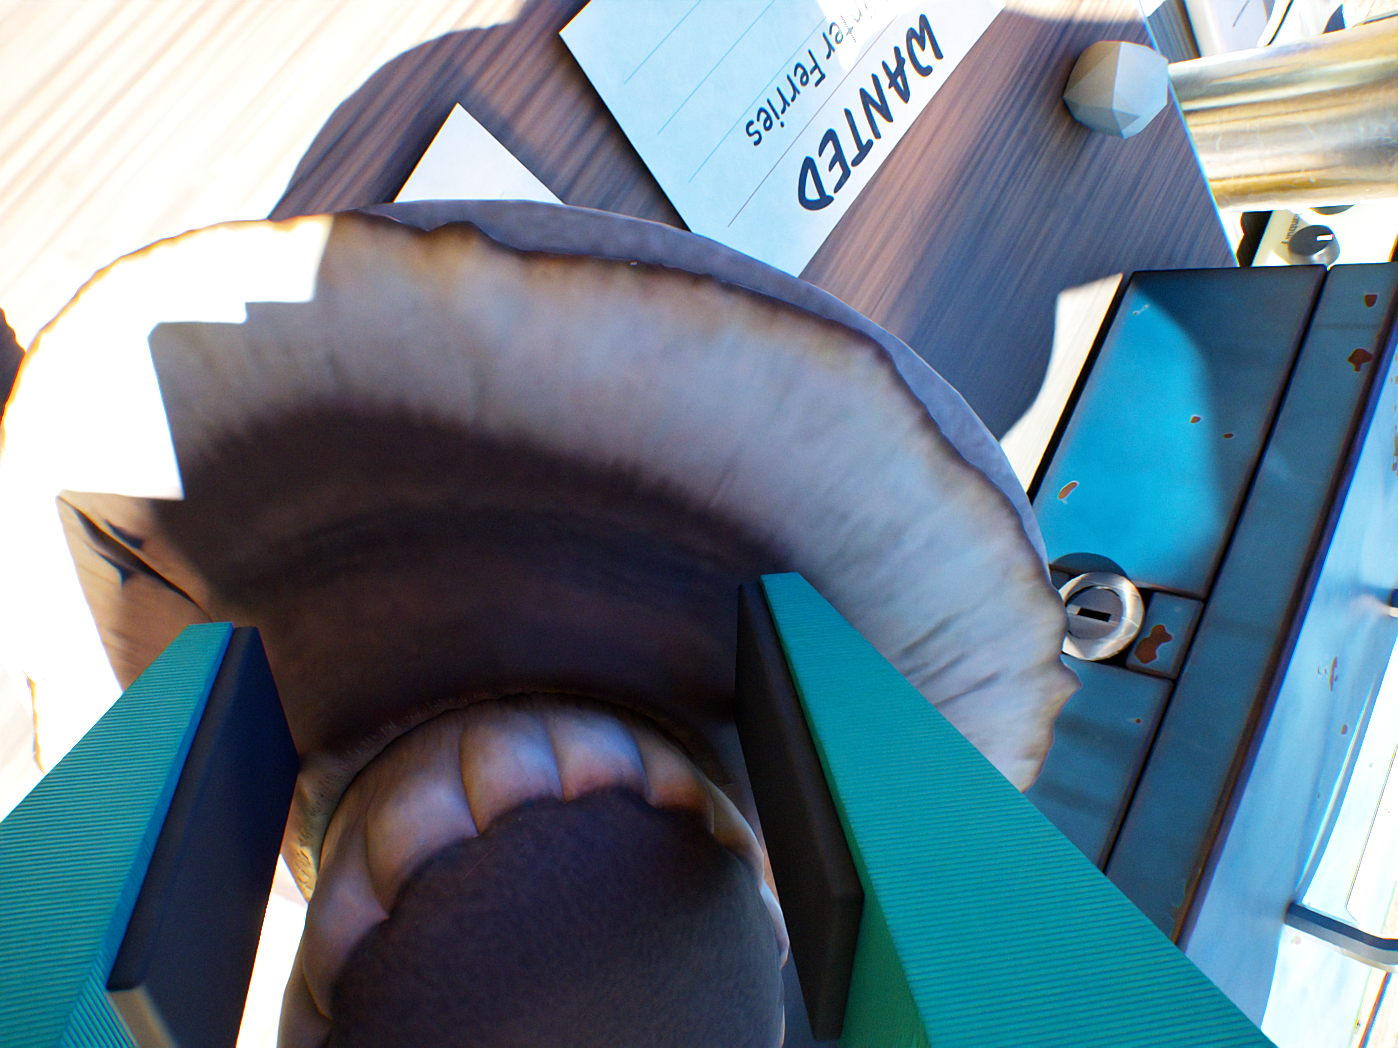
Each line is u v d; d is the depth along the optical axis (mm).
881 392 86
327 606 88
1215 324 301
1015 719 110
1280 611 248
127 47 144
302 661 90
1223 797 236
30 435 86
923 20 251
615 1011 72
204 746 69
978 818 62
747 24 216
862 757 67
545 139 190
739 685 90
